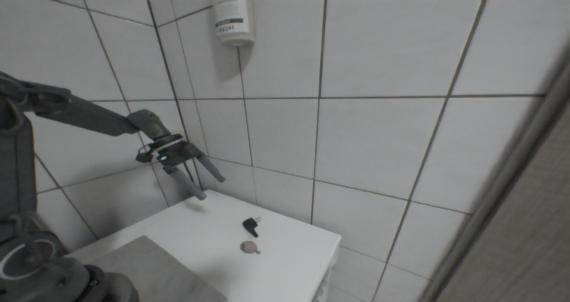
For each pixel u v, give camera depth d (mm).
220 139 600
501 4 223
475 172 302
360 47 311
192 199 653
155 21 528
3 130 184
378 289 520
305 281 357
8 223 190
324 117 392
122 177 557
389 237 433
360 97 343
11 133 187
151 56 545
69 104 256
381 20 283
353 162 401
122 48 489
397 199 386
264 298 328
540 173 246
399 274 462
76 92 440
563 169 233
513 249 295
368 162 385
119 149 535
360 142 376
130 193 585
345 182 432
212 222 530
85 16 424
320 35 333
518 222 278
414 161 340
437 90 284
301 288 344
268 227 507
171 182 686
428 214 367
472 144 289
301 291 339
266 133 492
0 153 183
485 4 229
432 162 327
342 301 629
